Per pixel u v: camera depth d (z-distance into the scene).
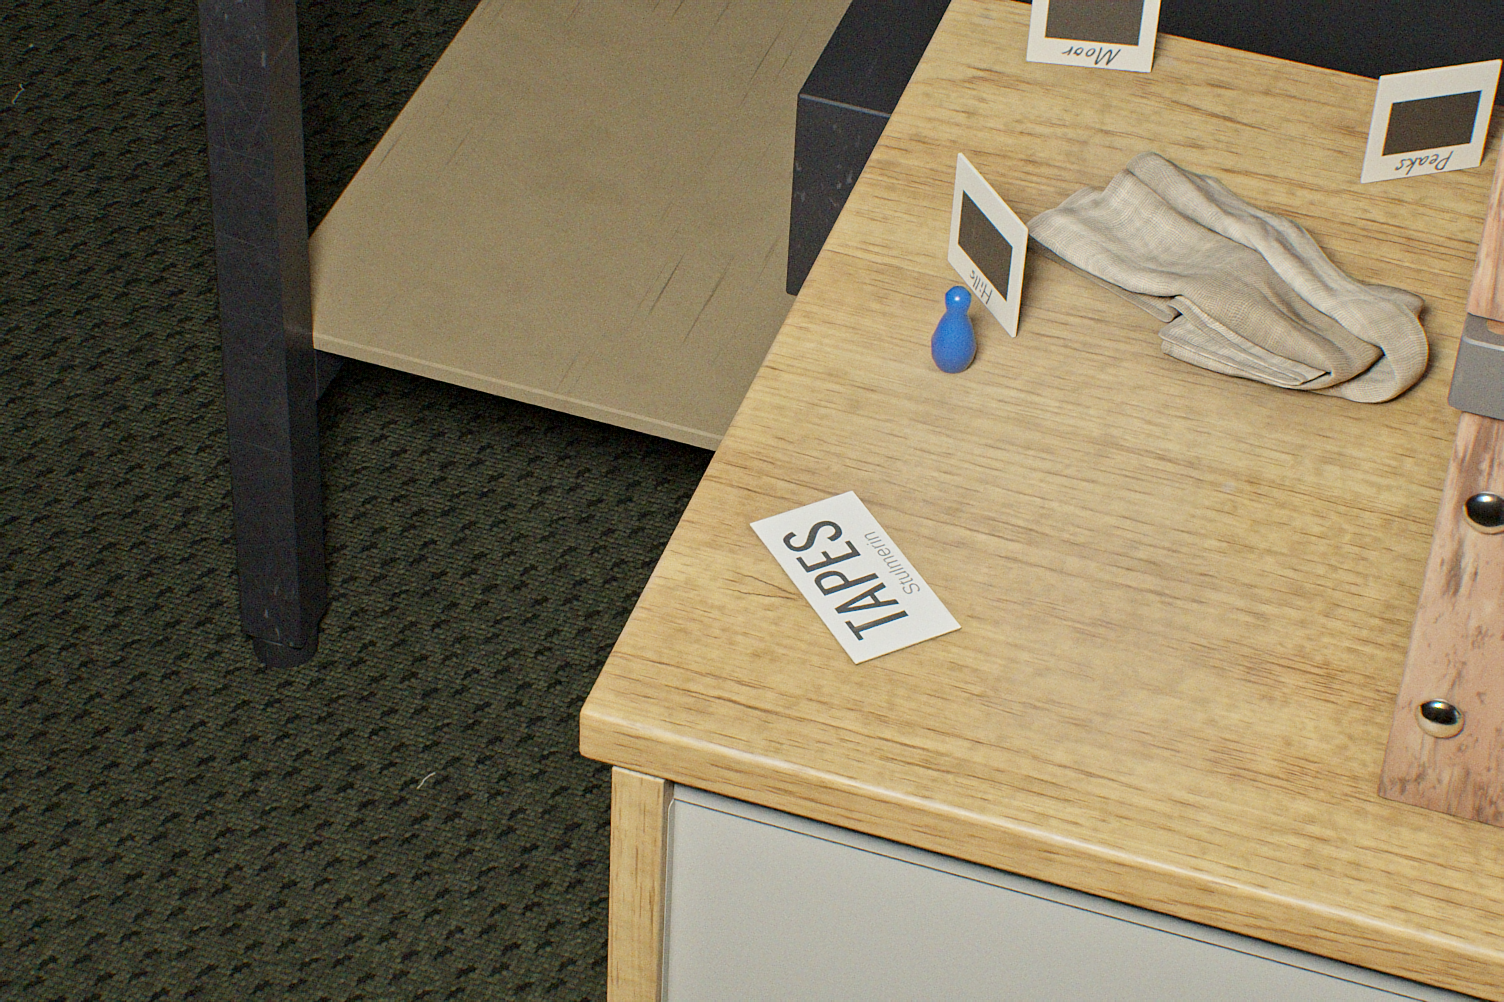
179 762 2.090
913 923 1.204
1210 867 1.133
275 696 2.133
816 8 2.284
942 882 1.187
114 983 1.965
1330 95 1.449
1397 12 2.057
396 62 2.620
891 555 1.233
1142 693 1.190
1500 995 1.120
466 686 2.146
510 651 2.170
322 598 2.148
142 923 1.998
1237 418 1.296
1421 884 1.131
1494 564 1.084
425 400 2.340
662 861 1.209
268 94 1.872
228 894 2.016
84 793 2.069
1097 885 1.147
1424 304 1.350
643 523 2.260
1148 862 1.134
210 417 2.318
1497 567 1.084
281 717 2.121
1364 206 1.394
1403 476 1.276
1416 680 1.122
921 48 2.011
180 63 2.608
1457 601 1.097
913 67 1.997
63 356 2.358
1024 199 1.389
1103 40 1.447
